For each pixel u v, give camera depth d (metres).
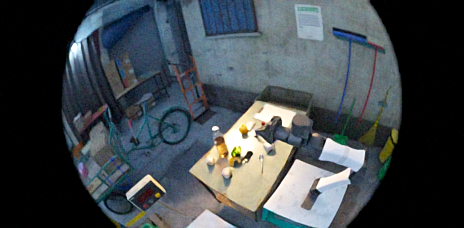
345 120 1.417
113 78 2.296
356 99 1.192
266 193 0.618
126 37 2.731
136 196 0.492
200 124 2.433
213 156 0.903
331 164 1.283
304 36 1.281
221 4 1.607
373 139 1.095
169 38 3.703
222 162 0.851
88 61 1.750
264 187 0.653
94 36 1.644
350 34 0.870
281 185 0.660
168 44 3.741
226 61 2.183
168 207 0.713
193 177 1.555
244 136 1.015
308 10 1.070
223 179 0.742
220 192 0.668
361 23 0.719
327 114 1.579
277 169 0.734
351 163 0.289
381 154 0.870
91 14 1.141
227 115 2.531
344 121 1.434
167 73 4.208
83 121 1.586
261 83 2.018
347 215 0.578
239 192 0.654
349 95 1.246
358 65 1.004
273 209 0.542
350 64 1.076
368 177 0.813
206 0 1.688
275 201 0.582
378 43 0.642
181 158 1.841
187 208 1.172
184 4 1.966
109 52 2.429
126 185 1.368
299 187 0.614
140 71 3.424
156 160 1.830
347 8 0.746
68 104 1.317
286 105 1.775
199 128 2.352
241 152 0.897
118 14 2.141
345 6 0.748
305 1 1.028
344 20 0.862
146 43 3.326
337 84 1.306
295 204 0.530
